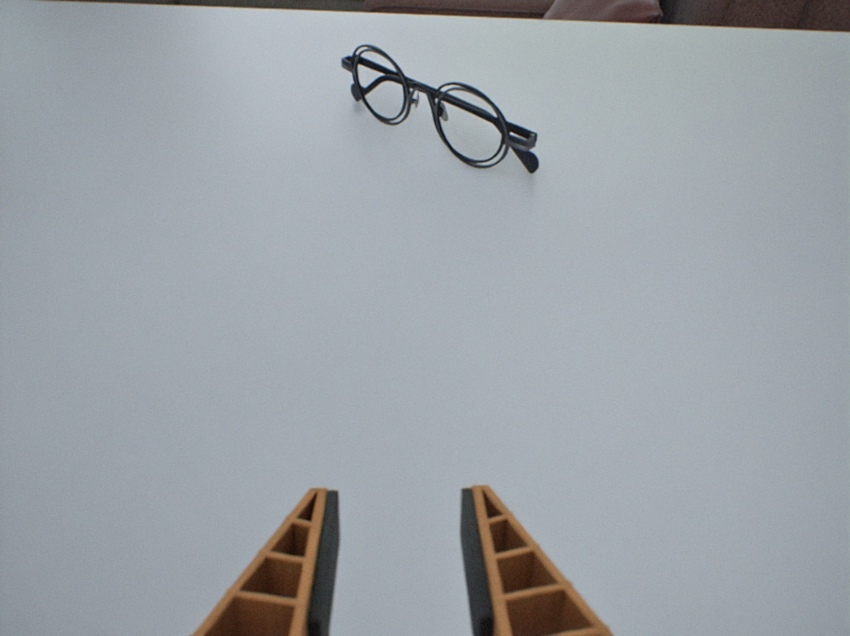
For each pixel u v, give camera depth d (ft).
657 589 0.695
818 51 1.602
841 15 2.351
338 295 1.024
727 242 1.096
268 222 1.159
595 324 0.969
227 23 1.793
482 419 0.854
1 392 0.900
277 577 0.366
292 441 0.835
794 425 0.838
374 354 0.936
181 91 1.516
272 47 1.677
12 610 0.692
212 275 1.062
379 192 1.217
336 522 0.410
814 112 1.394
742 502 0.764
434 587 0.701
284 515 0.764
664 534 0.738
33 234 1.148
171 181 1.256
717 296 1.006
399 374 0.909
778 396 0.870
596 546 0.730
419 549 0.732
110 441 0.840
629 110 1.414
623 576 0.706
